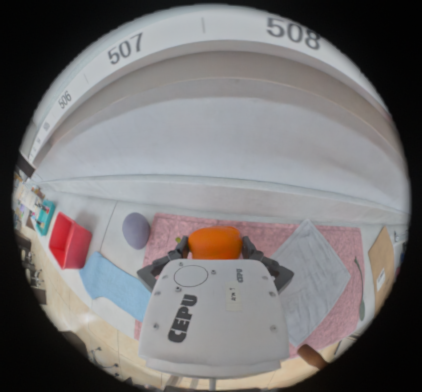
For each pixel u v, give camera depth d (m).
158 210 0.279
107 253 0.234
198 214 0.267
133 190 0.229
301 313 0.146
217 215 0.262
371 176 0.094
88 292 0.170
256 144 0.123
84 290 0.182
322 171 0.130
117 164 0.184
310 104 0.067
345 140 0.079
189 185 0.186
